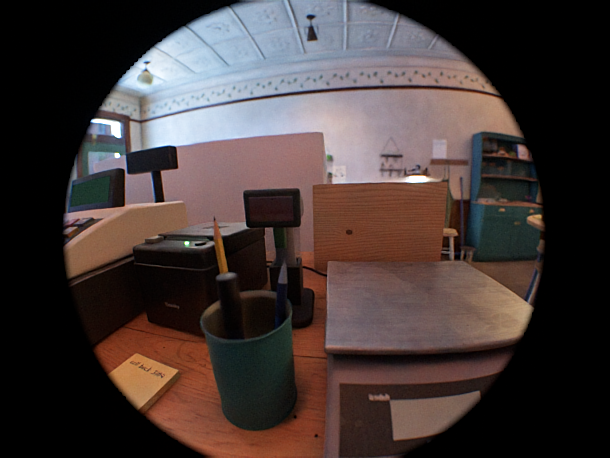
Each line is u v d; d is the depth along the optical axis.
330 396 0.149
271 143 0.818
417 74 2.839
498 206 2.683
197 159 0.869
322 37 2.382
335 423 0.133
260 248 0.410
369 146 3.199
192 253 0.257
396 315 0.202
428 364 0.160
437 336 0.166
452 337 0.163
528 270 2.435
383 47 2.563
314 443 0.148
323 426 0.163
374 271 0.313
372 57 2.814
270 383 0.155
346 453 0.116
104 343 0.250
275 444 0.147
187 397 0.188
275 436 0.155
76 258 0.236
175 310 0.284
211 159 0.862
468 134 2.906
